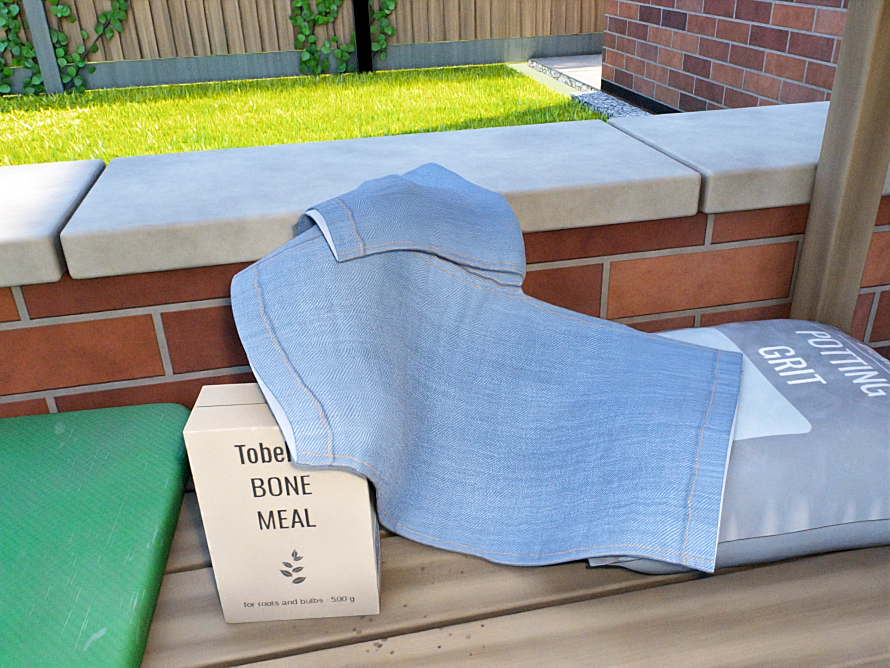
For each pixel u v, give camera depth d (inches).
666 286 32.82
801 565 20.90
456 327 23.18
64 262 27.07
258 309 19.01
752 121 37.18
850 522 22.32
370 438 17.02
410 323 21.93
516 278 23.72
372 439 17.06
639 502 19.19
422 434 22.19
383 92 169.01
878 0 26.25
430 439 22.44
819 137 34.04
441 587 20.60
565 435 22.42
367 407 17.55
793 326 25.40
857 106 27.81
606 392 22.69
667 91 129.26
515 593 20.33
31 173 32.79
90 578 19.77
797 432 20.37
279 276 19.66
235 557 18.74
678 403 21.37
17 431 25.89
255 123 144.79
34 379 28.89
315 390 17.23
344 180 30.37
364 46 188.41
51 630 18.31
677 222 31.57
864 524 20.28
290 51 186.92
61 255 26.83
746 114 38.57
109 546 20.80
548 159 32.20
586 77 170.12
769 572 20.71
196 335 29.44
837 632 18.90
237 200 28.47
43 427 26.06
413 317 22.07
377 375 18.74
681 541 18.35
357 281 20.08
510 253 23.02
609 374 23.24
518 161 32.06
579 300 32.24
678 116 38.65
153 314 28.73
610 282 32.17
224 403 18.01
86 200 29.07
